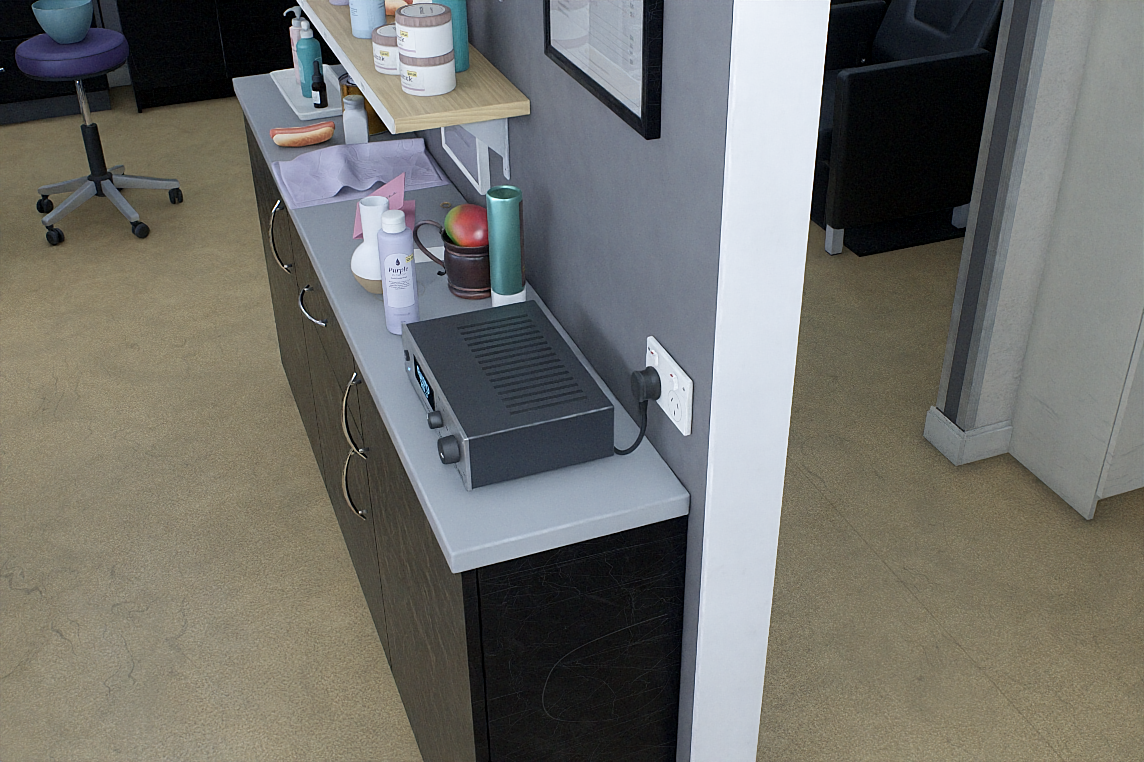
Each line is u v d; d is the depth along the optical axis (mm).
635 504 1491
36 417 3216
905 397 3253
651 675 1652
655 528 1519
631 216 1511
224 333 3577
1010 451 3031
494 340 1656
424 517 1609
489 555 1438
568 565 1497
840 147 3758
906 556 2715
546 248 1861
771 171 1258
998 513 2838
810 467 2997
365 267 1910
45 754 2266
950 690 2379
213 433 3146
